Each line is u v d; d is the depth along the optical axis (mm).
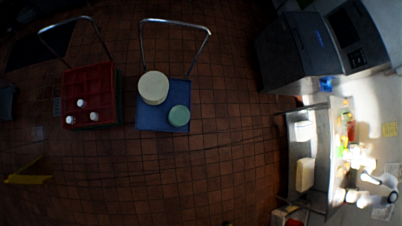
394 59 452
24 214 662
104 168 1202
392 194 313
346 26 780
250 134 1692
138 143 1335
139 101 1256
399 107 481
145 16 1493
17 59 846
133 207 1229
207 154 1516
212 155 1530
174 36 1568
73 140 1131
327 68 957
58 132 1078
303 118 1681
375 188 679
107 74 1063
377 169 712
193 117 1520
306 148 1647
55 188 970
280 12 1948
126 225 1170
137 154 1320
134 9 1461
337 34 922
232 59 1749
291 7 1687
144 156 1337
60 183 1006
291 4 1664
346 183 1025
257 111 1759
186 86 1396
